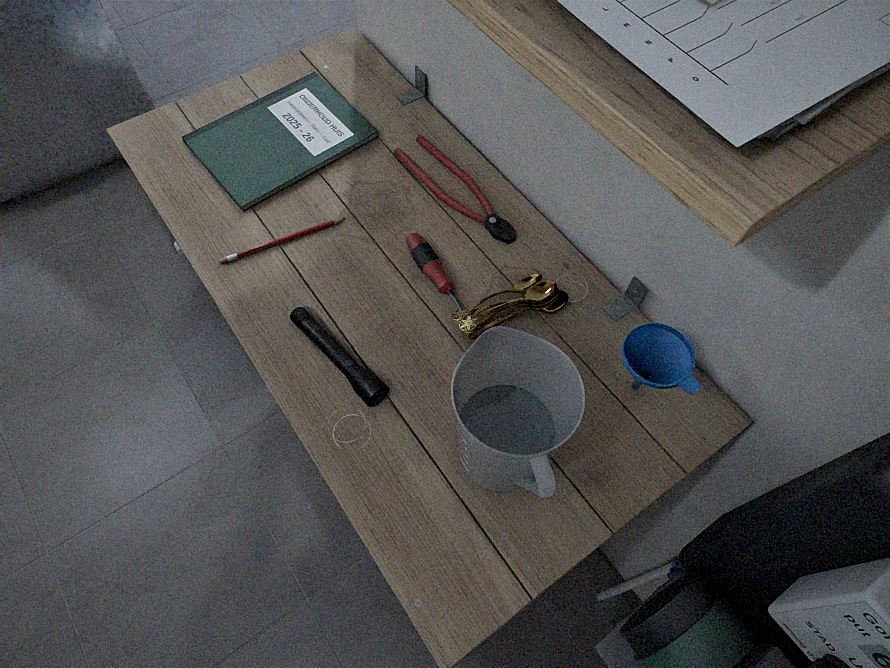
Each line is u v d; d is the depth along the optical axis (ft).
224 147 2.848
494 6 1.080
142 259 6.115
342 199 2.747
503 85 2.512
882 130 0.929
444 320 2.436
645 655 2.237
